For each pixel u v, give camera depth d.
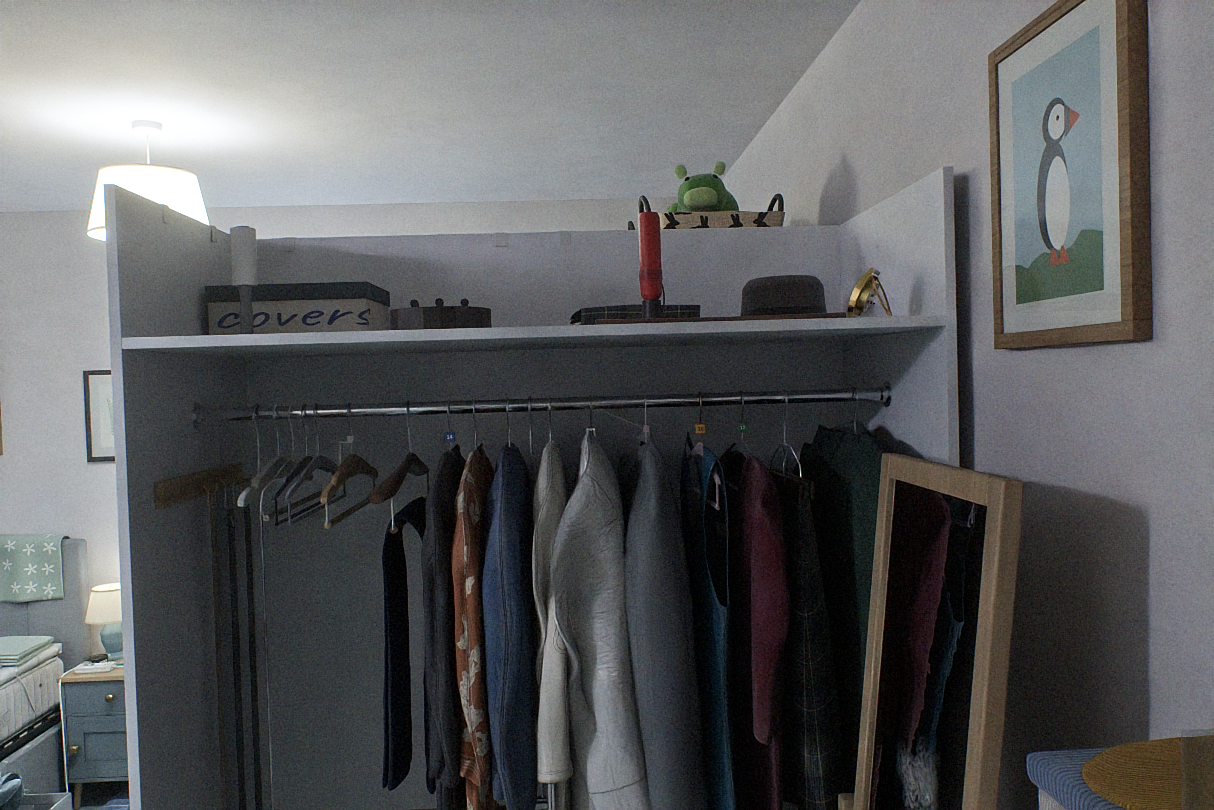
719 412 2.053
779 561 1.519
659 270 1.658
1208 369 0.960
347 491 2.022
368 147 3.118
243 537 1.957
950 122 1.571
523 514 1.598
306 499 1.797
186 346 1.449
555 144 3.153
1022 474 1.360
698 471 1.864
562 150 3.238
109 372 4.027
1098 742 1.184
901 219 1.681
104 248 4.038
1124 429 1.108
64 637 3.978
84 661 3.986
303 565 2.021
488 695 1.510
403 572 1.781
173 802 1.579
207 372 1.788
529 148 3.196
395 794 2.041
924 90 1.678
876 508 1.522
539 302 2.030
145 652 1.493
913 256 1.629
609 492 1.556
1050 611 1.293
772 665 1.520
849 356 2.013
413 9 1.984
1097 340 1.117
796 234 2.051
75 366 4.044
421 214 4.093
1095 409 1.167
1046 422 1.287
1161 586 1.048
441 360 2.024
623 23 2.098
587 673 1.536
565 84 2.517
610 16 2.055
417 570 2.032
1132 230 1.044
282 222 4.068
